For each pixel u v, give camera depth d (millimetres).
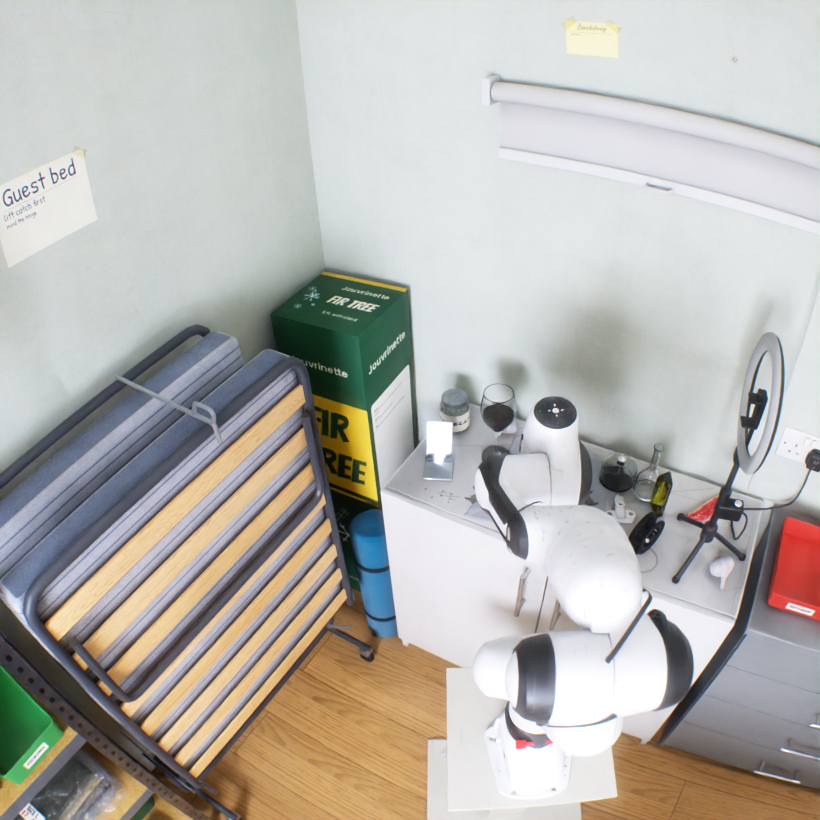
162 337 1334
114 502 951
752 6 836
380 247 1636
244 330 1569
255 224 1481
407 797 1602
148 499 990
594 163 1186
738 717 1335
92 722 1322
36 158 918
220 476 1116
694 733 1476
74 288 1089
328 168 1571
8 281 952
